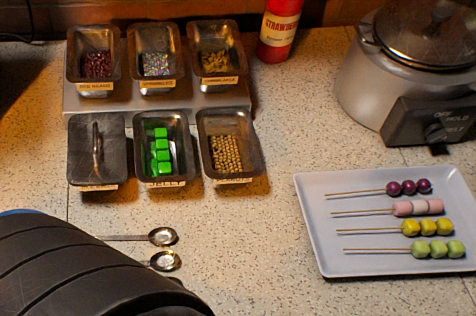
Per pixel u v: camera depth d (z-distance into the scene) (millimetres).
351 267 853
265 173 976
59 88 1114
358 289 836
